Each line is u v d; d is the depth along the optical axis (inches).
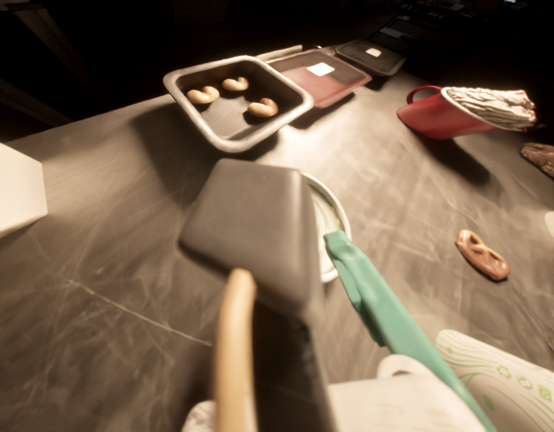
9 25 12.84
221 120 9.58
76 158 6.88
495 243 7.31
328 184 7.96
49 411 3.39
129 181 6.61
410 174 9.21
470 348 4.52
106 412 3.47
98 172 6.65
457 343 4.71
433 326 5.18
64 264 4.80
